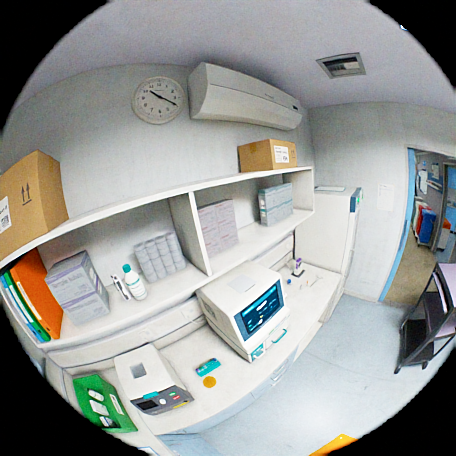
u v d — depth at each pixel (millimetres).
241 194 1038
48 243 317
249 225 1092
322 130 1548
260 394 715
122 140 521
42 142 217
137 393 268
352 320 1391
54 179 273
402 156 915
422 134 603
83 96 304
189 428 245
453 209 1324
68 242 402
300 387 807
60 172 331
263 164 828
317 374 895
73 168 385
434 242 1524
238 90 638
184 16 204
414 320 697
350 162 1435
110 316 366
